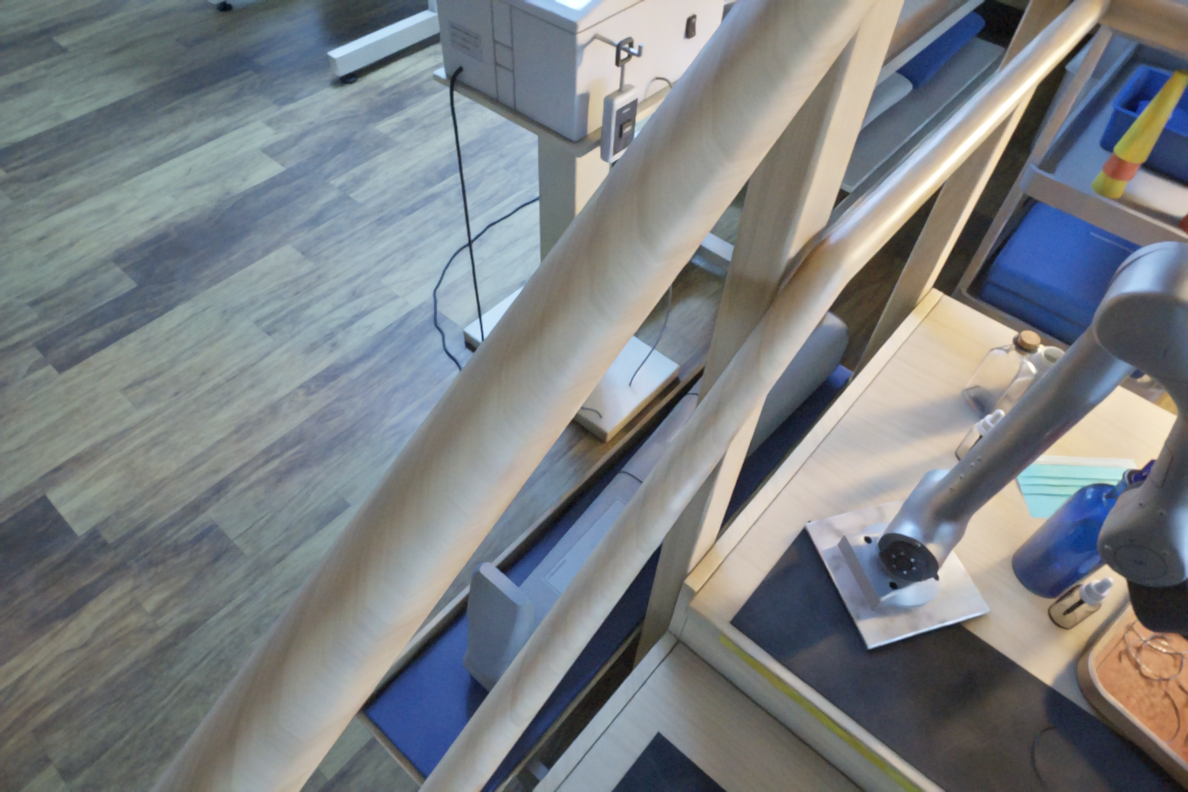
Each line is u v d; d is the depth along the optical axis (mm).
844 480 969
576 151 1147
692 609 855
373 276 2048
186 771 244
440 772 488
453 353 1885
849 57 392
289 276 2037
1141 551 602
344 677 245
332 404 1772
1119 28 807
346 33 2891
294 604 253
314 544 1546
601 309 250
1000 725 782
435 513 245
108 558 1508
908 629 835
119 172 2300
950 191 1028
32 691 1341
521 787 1278
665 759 891
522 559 1161
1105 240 1805
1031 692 804
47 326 1893
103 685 1354
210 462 1660
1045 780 749
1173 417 1054
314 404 1770
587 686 1056
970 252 2206
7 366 1808
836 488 961
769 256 507
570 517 1210
